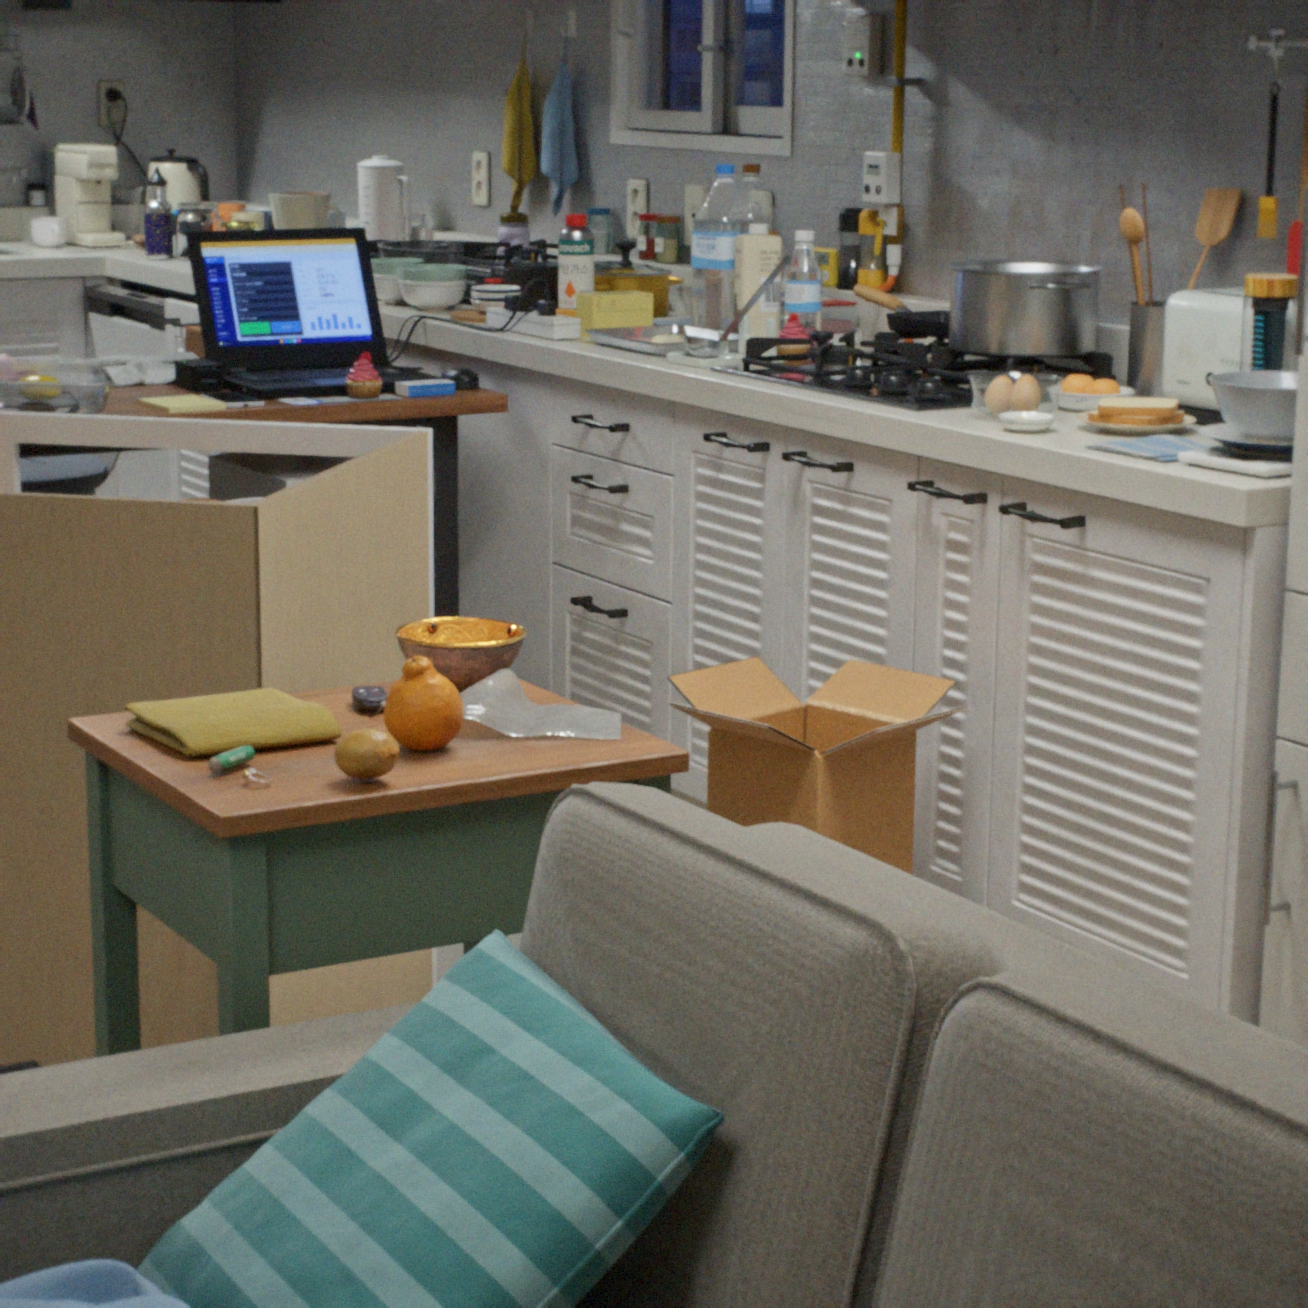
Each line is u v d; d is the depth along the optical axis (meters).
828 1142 1.802
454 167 6.536
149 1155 2.076
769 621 4.463
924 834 4.151
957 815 4.076
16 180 7.374
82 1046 3.134
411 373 5.128
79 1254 2.063
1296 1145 1.471
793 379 4.435
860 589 4.232
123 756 2.422
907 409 4.139
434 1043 2.022
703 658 4.663
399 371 5.146
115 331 6.742
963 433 3.932
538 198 6.195
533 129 6.168
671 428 4.668
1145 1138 1.550
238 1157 2.117
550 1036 1.962
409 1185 1.884
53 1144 2.041
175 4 7.502
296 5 7.222
